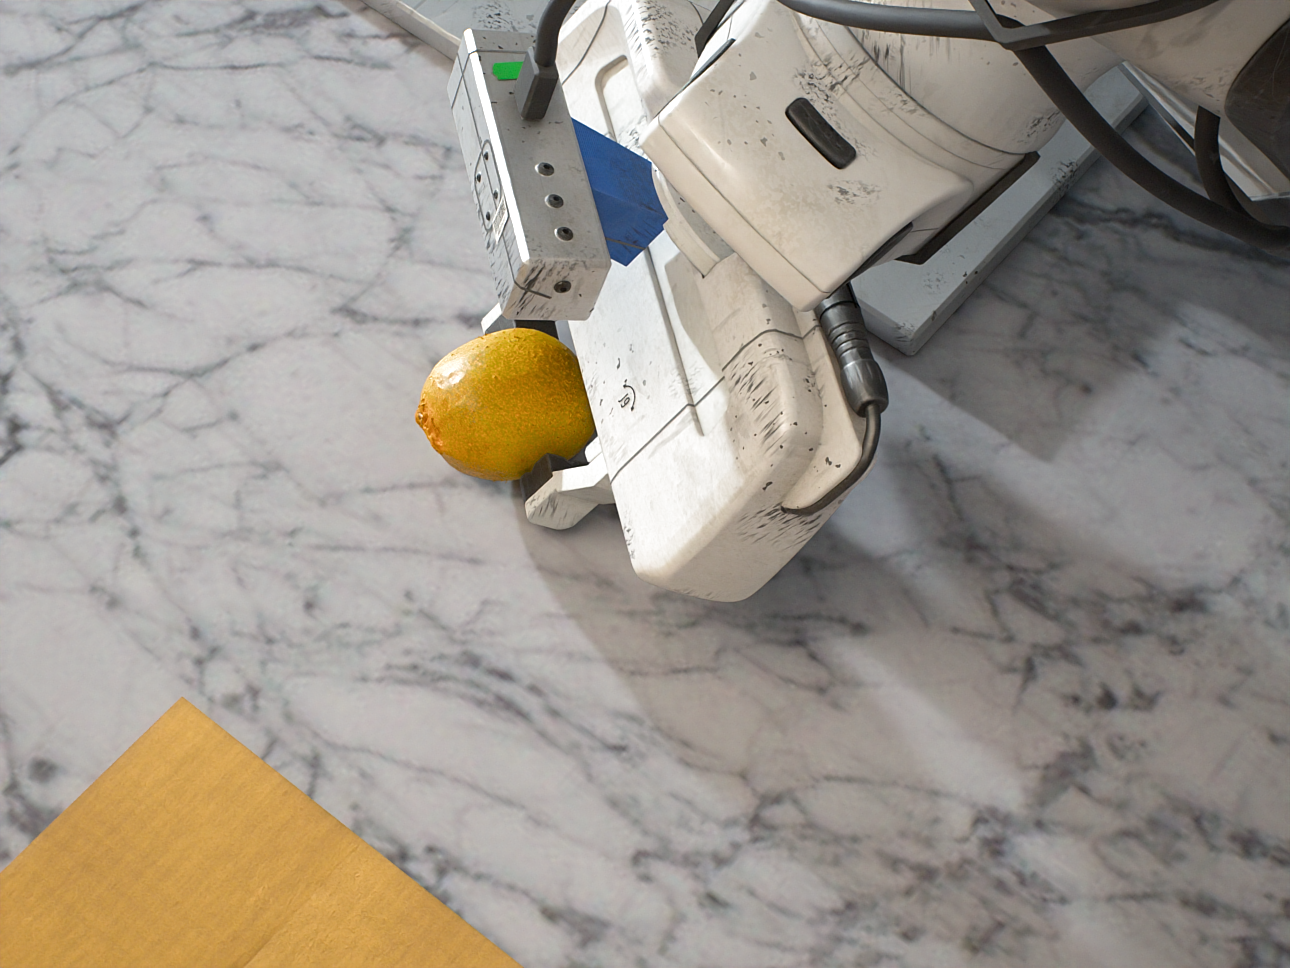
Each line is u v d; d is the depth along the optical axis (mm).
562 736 728
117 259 816
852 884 704
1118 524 767
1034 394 792
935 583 755
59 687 735
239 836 706
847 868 707
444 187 833
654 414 690
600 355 716
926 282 798
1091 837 712
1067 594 754
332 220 826
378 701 733
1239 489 774
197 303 807
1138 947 695
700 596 686
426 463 776
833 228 613
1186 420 787
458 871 705
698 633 746
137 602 750
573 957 692
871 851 710
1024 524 767
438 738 727
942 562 759
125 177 834
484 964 687
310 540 761
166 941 690
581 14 755
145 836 706
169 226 824
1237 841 712
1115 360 799
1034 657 743
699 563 672
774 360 657
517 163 657
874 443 643
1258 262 820
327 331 802
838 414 651
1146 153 843
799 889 703
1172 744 728
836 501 655
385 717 730
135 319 804
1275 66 507
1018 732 730
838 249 611
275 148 841
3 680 736
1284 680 739
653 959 692
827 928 697
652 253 713
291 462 776
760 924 698
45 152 840
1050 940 696
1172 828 714
